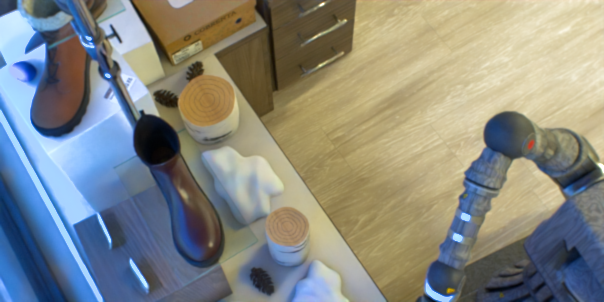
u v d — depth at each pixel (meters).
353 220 2.368
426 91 2.556
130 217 1.578
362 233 2.350
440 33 2.652
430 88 2.561
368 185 2.416
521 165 2.441
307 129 2.500
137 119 1.433
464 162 2.447
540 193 2.401
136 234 1.563
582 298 1.539
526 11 2.687
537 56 2.610
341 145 2.475
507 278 2.037
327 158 2.456
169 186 1.375
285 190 1.858
